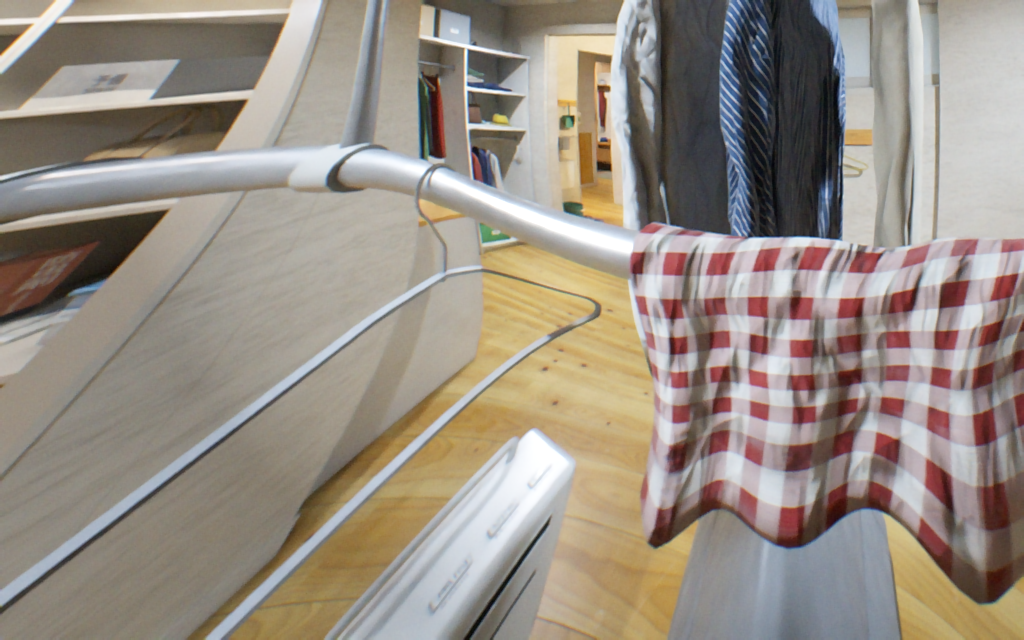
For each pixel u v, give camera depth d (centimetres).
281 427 136.3
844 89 98.7
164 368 121.5
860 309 18.4
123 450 121.5
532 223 23.5
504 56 410.0
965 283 17.9
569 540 123.2
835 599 55.3
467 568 81.7
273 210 126.7
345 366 142.6
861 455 17.1
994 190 216.8
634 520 123.8
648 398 167.4
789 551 52.7
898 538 118.5
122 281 120.5
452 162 326.7
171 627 134.4
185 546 131.6
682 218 62.2
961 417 15.5
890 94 52.9
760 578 50.8
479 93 397.0
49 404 114.8
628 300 295.5
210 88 152.0
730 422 18.5
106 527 19.5
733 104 53.3
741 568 54.3
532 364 181.9
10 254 158.1
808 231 78.8
